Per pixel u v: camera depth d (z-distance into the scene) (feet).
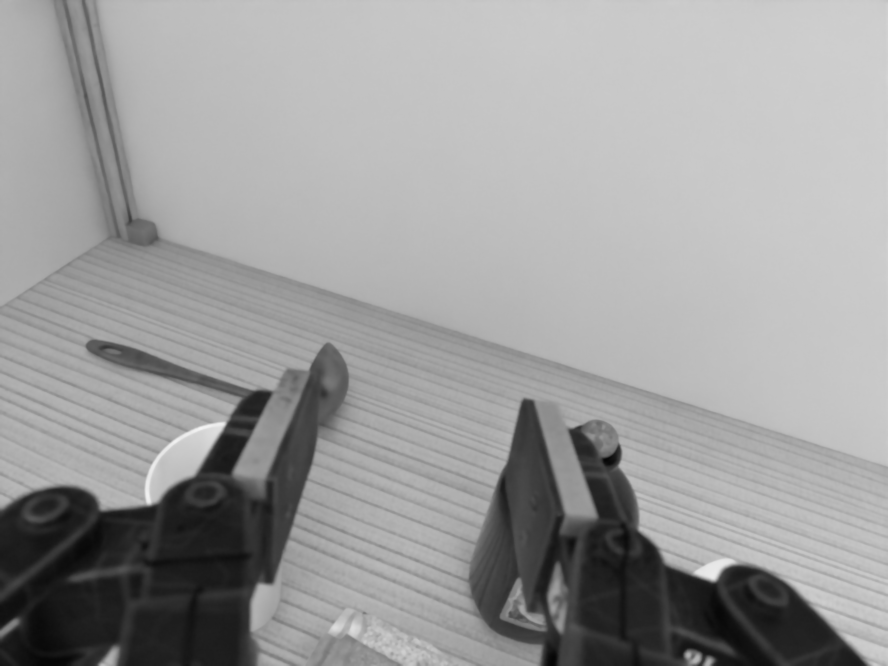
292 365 2.263
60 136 2.325
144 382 2.103
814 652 0.228
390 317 2.562
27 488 1.727
